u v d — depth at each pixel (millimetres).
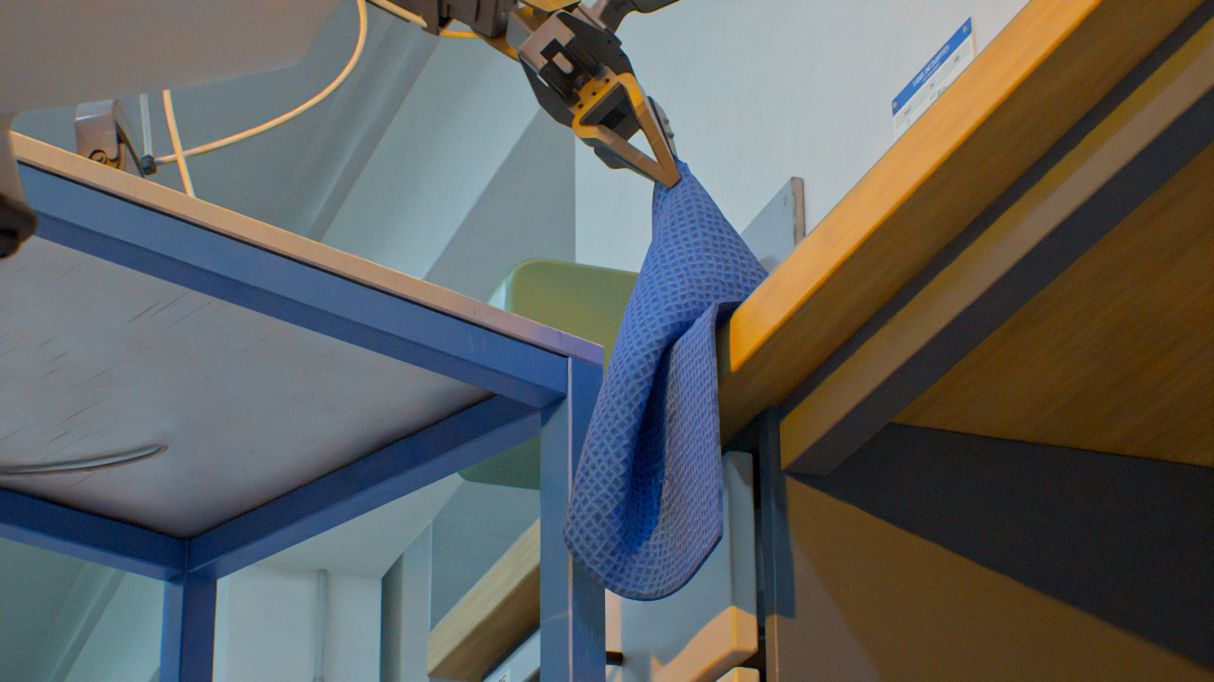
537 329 1707
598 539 1628
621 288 2752
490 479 2790
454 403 1789
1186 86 1221
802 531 1612
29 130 5863
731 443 1687
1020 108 1309
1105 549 1684
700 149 3835
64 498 1943
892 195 1410
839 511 1627
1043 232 1338
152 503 1953
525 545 1934
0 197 629
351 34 5551
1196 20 1220
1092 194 1297
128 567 1994
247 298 1574
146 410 1796
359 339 1627
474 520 7280
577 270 2743
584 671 1638
